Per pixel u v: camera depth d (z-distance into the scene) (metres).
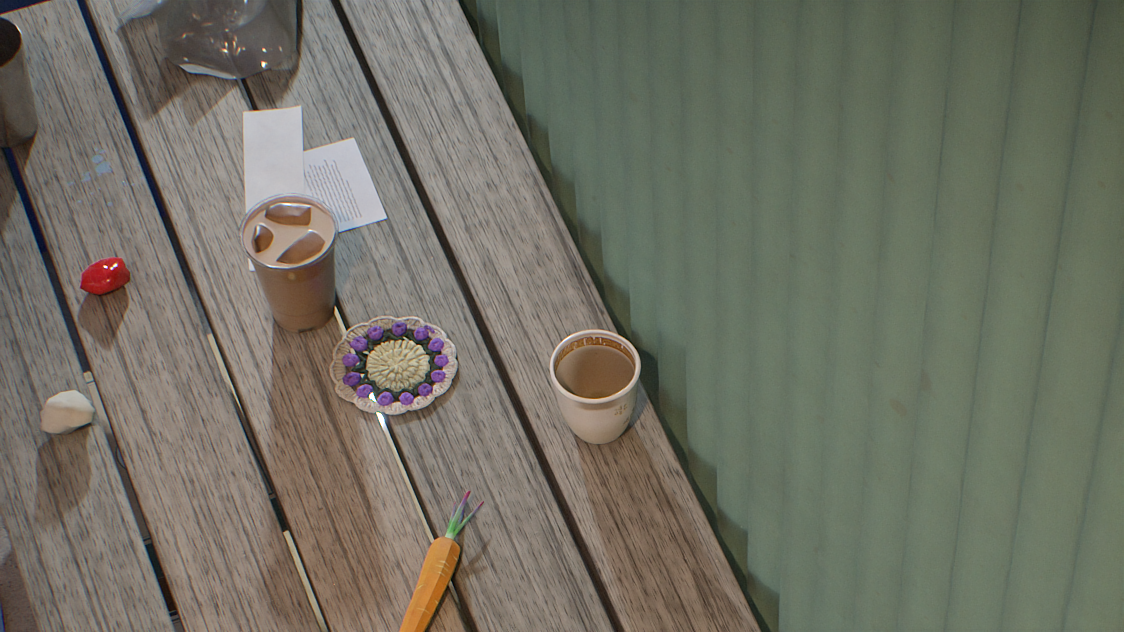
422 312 2.902
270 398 2.850
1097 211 1.621
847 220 2.077
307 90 3.057
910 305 2.026
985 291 1.863
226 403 2.848
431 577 2.704
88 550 2.760
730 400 2.614
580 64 2.755
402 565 2.746
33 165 3.009
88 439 2.827
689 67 2.356
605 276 2.934
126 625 2.716
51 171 3.004
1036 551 1.918
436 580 2.703
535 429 2.827
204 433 2.829
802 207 2.175
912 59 1.830
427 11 3.113
